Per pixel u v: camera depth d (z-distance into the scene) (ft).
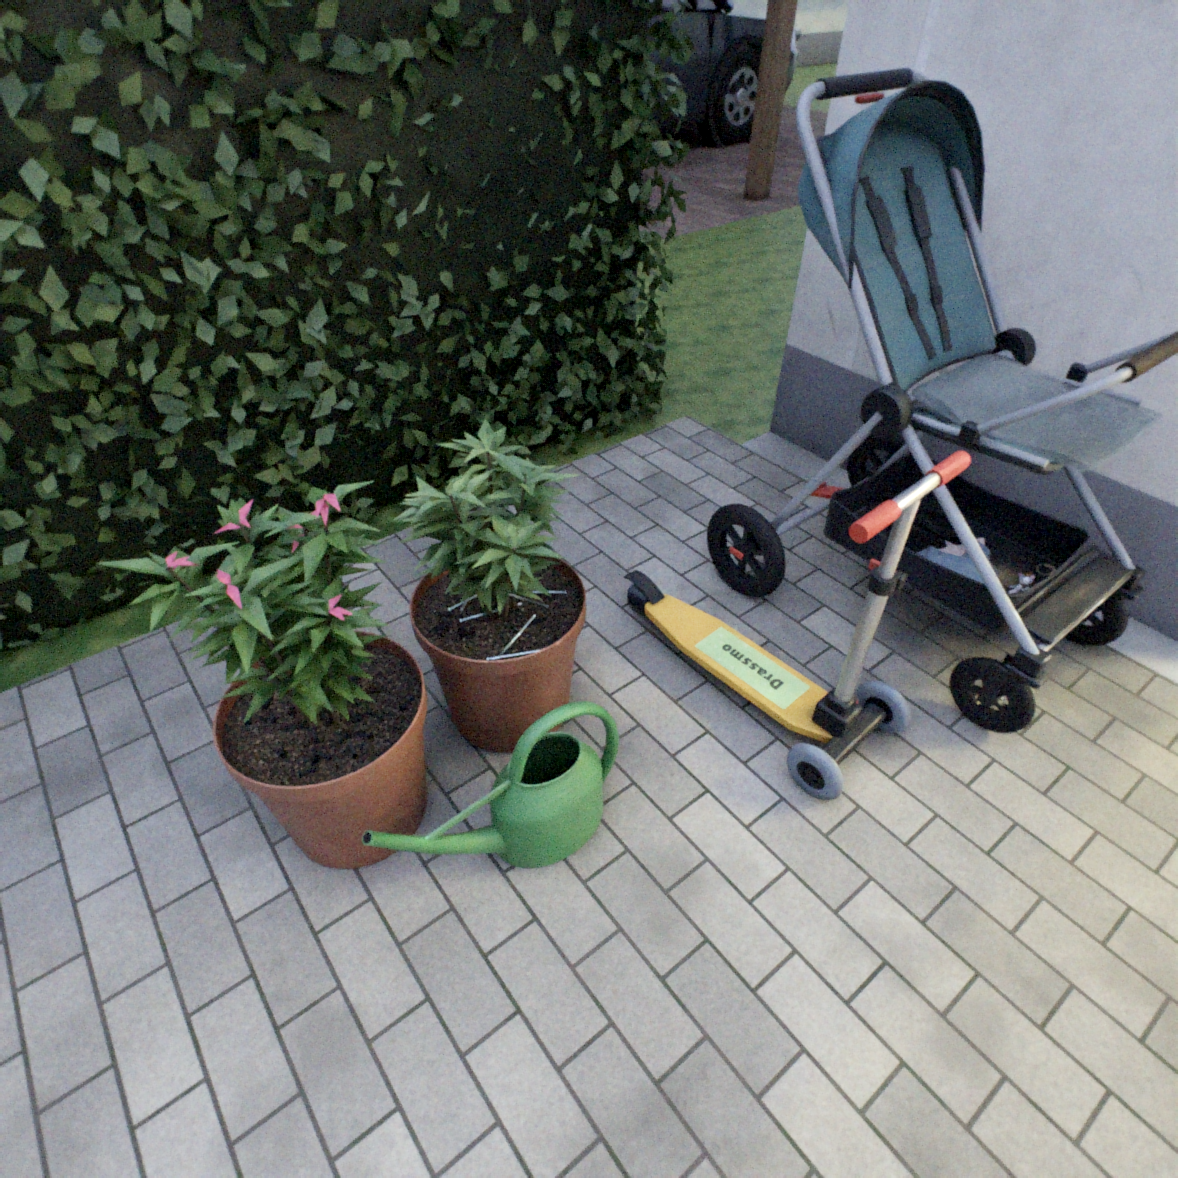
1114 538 5.042
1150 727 4.973
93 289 4.412
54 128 4.099
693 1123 3.293
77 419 4.744
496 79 5.433
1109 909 4.030
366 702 3.945
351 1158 3.195
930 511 5.694
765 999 3.682
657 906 4.038
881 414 4.458
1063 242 5.121
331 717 3.868
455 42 5.113
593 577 6.145
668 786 4.616
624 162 6.476
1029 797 4.561
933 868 4.208
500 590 4.007
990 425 4.078
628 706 5.101
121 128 4.275
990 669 4.690
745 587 5.869
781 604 5.897
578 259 6.712
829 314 6.834
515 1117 3.308
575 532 6.618
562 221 6.402
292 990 3.709
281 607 3.069
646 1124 3.290
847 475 7.342
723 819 4.442
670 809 4.492
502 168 5.818
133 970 3.780
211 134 4.552
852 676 4.346
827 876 4.170
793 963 3.812
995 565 5.292
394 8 4.800
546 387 7.271
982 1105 3.346
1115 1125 3.290
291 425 5.771
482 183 5.781
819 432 7.476
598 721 5.002
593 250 6.762
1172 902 4.060
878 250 4.558
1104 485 5.544
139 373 4.996
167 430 5.150
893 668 5.375
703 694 5.185
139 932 3.926
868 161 4.563
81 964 3.802
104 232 4.280
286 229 5.090
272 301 5.280
